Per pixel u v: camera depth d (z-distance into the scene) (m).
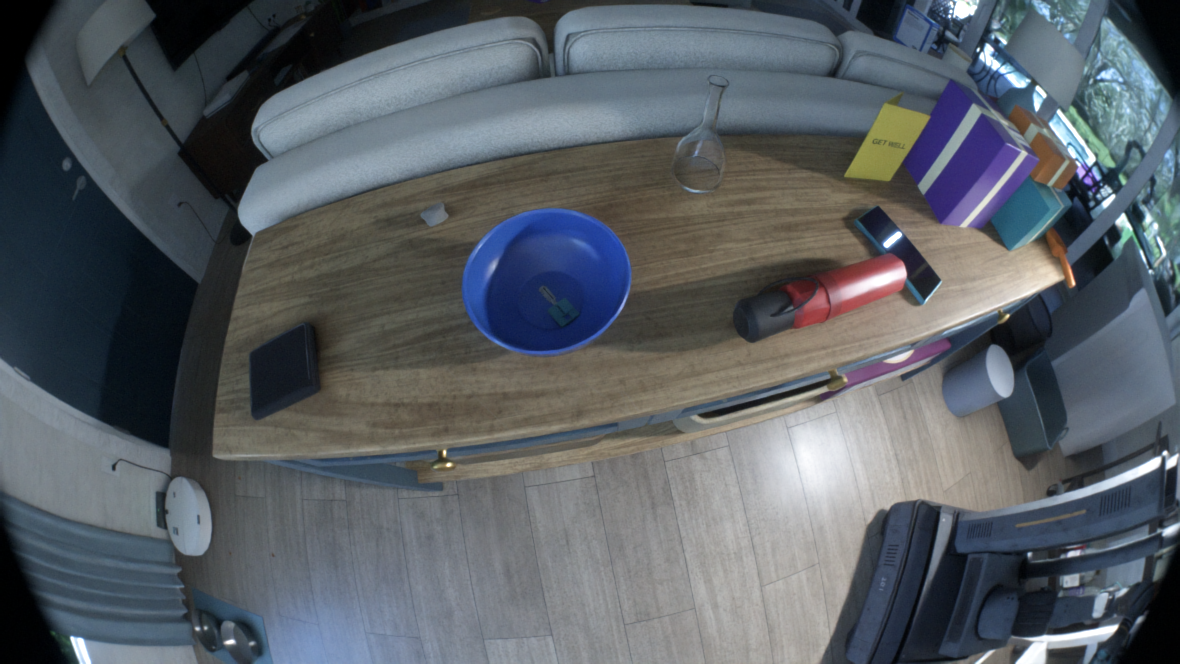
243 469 1.004
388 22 2.664
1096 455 0.777
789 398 0.752
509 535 0.970
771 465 1.037
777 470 1.029
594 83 0.548
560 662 0.800
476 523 0.983
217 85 1.339
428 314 0.407
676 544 0.952
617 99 0.527
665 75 0.560
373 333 0.398
